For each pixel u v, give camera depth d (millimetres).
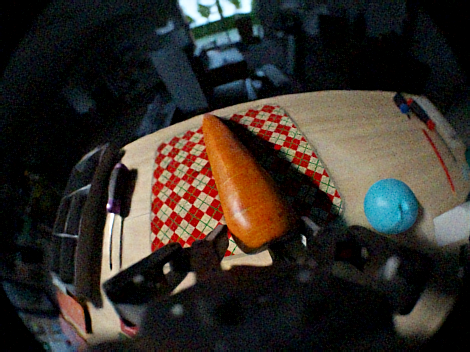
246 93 1696
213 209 176
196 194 192
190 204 187
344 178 157
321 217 140
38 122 2500
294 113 232
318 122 211
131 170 262
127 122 2312
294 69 1686
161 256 70
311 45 2265
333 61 1555
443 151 100
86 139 2605
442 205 74
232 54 1545
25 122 1543
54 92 2735
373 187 105
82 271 143
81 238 169
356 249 60
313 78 1637
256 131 224
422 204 97
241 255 142
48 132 3175
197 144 240
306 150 186
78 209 247
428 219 82
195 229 168
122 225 200
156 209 195
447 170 80
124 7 1345
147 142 295
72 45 1248
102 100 3980
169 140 268
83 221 185
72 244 199
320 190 155
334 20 1015
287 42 1368
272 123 225
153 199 205
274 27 2846
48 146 3224
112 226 187
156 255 71
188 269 81
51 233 1510
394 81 707
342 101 226
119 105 3377
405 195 73
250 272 53
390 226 81
